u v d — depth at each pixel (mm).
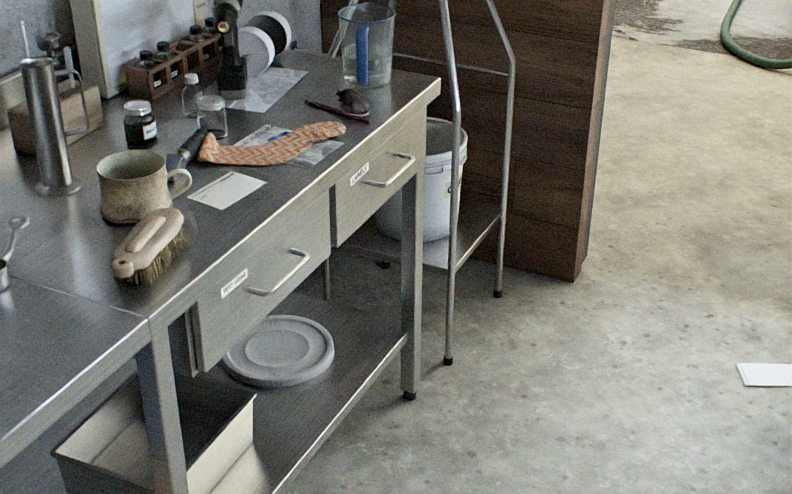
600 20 2805
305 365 2486
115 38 2172
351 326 2649
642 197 3710
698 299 3158
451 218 2644
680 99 4461
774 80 4648
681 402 2745
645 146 4066
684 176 3850
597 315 3084
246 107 2163
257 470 2203
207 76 2309
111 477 2018
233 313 1744
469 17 2968
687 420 2684
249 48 2282
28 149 1964
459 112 2498
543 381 2818
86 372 1415
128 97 2207
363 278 3251
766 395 2771
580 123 2970
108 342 1466
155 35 2287
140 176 1820
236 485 2165
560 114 2984
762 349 2945
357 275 3266
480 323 3047
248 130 2069
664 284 3228
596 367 2871
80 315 1522
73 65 2208
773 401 2750
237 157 1957
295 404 2387
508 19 2919
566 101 2960
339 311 2706
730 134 4163
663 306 3126
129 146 2005
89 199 1823
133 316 1521
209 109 1994
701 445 2603
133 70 2166
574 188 3077
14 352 1446
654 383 2812
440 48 3056
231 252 1682
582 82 2912
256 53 2284
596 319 3067
